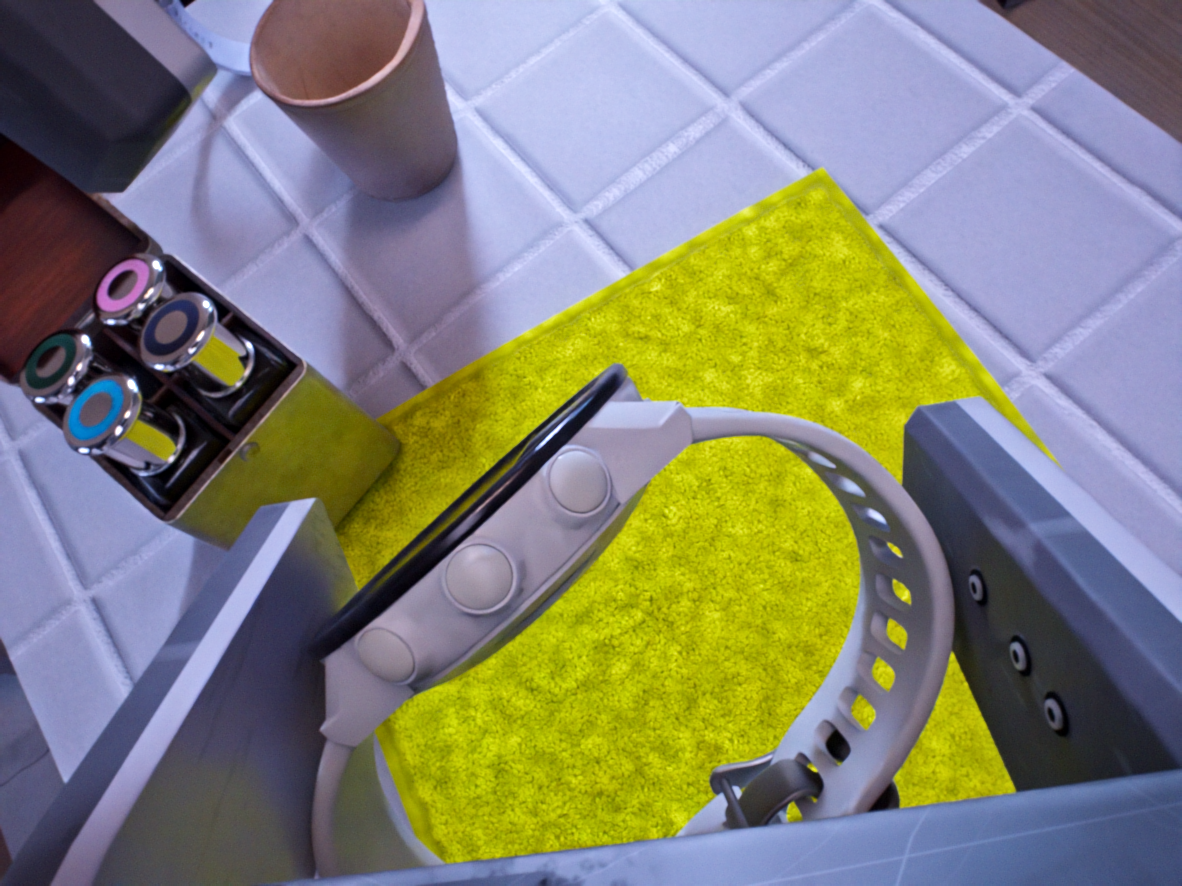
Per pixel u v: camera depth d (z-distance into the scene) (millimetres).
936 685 88
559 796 320
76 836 58
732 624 331
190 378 287
